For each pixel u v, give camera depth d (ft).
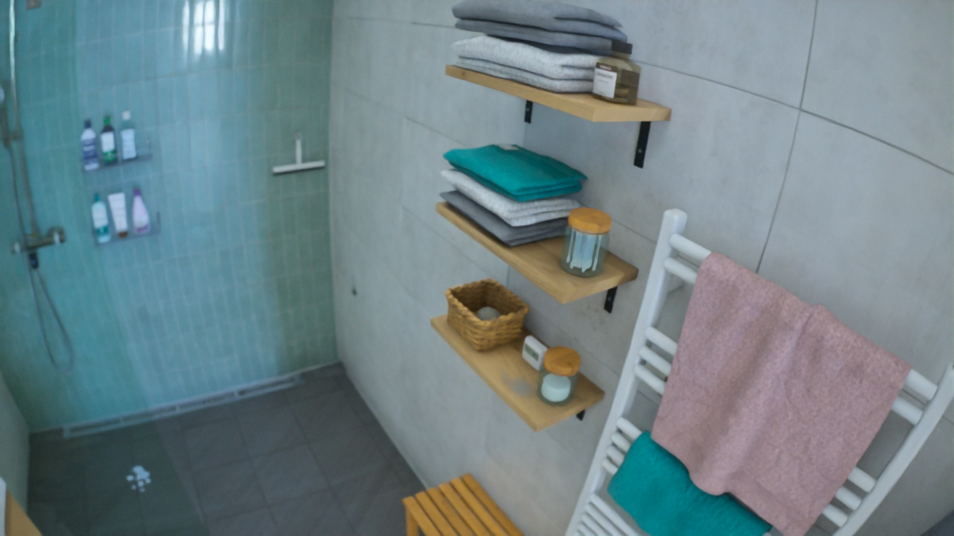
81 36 4.593
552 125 3.496
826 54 1.845
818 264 2.097
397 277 6.175
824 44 1.839
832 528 2.050
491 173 3.126
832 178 1.965
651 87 2.748
